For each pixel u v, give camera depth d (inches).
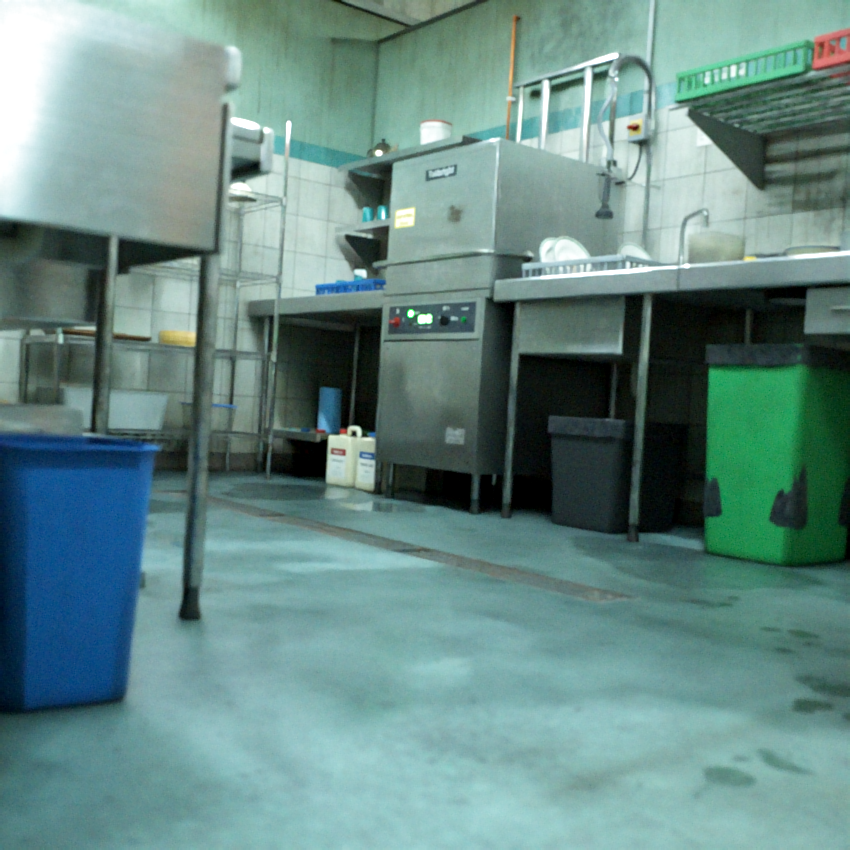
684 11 163.51
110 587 52.30
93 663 52.17
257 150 72.66
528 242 157.94
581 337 142.72
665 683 63.67
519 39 193.30
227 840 37.61
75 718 50.21
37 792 40.93
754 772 48.42
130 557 52.78
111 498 51.88
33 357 185.59
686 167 162.14
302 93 217.67
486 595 89.72
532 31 190.62
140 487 52.74
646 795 44.63
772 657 72.58
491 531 136.26
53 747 46.06
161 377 201.23
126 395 179.84
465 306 156.79
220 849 36.84
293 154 217.10
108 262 87.74
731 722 56.26
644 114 165.84
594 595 93.56
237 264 208.75
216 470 209.82
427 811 41.42
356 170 224.37
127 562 52.70
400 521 141.31
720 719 56.70
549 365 162.72
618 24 174.24
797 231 146.56
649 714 56.82
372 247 224.86
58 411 78.20
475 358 154.82
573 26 182.45
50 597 50.57
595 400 169.95
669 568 112.57
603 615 84.00
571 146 181.81
